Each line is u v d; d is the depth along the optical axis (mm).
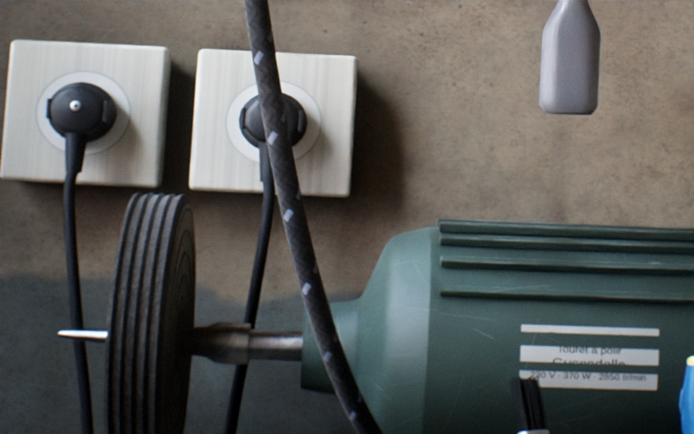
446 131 990
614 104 997
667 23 1006
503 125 992
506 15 1003
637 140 994
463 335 780
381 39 997
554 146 992
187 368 877
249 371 963
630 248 819
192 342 830
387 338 786
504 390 777
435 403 777
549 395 778
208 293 969
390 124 990
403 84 994
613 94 998
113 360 761
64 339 961
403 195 983
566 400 779
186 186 979
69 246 916
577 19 394
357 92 992
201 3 996
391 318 788
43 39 989
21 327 961
